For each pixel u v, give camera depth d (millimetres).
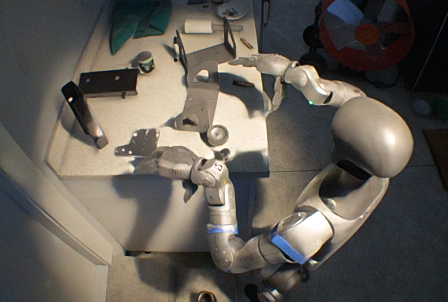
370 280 1568
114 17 1338
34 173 783
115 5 1373
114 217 1193
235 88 1074
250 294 1542
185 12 1324
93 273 1251
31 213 840
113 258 1323
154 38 1234
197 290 1416
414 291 1509
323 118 2140
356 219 592
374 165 469
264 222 1773
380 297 1514
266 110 1853
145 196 1041
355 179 568
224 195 711
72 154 954
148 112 1031
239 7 1314
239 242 726
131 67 1149
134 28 1221
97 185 979
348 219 588
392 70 2393
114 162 935
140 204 1092
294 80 774
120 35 1186
